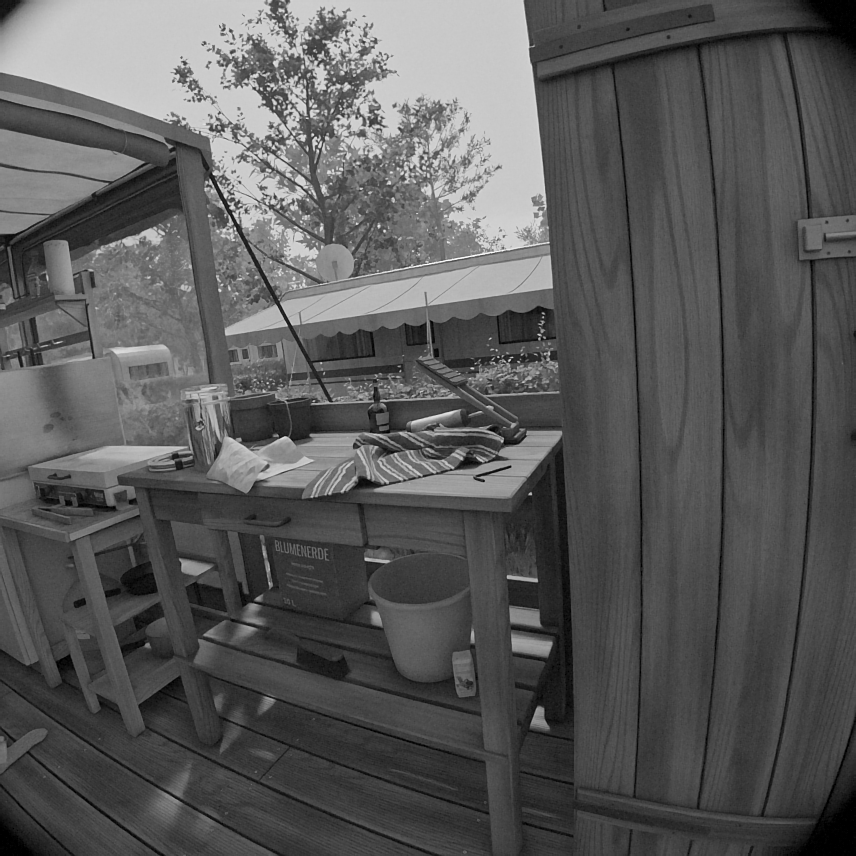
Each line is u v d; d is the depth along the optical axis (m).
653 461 0.705
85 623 1.465
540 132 0.683
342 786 1.242
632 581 0.752
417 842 1.060
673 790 0.783
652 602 0.743
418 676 1.163
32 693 1.681
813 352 0.592
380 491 0.908
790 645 0.660
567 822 1.062
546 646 1.250
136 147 1.471
